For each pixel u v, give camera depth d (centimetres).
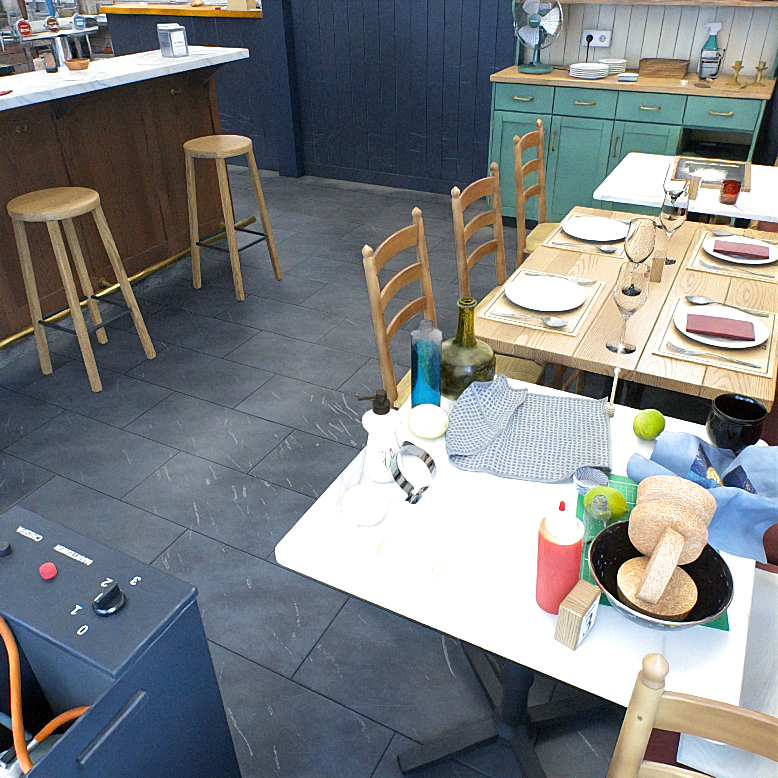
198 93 369.5
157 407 278.4
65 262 262.6
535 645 93.9
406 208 480.5
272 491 234.5
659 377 151.2
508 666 145.2
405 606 99.9
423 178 506.6
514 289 184.8
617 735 160.7
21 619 102.7
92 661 96.6
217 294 367.5
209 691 117.9
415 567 101.0
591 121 385.8
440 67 461.5
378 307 186.5
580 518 113.9
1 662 128.9
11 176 288.4
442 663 177.5
